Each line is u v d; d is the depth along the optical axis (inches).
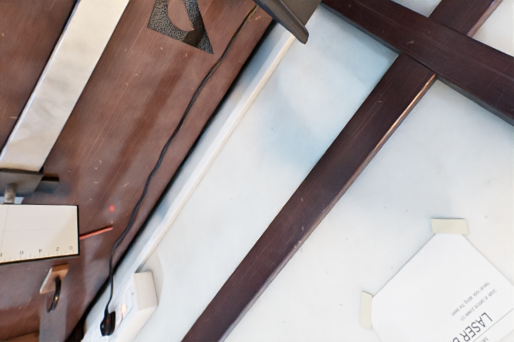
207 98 24.33
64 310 29.03
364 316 14.66
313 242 17.62
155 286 26.68
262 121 23.22
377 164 16.33
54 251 16.26
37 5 14.60
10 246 15.14
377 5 17.95
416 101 15.41
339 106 18.95
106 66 18.04
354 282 15.47
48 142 17.65
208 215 24.49
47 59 16.09
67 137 19.18
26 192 18.30
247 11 21.80
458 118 14.32
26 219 16.55
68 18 15.57
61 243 16.81
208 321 20.31
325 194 17.02
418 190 14.63
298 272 17.74
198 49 21.18
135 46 18.38
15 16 14.40
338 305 15.70
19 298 24.81
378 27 17.50
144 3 17.27
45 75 15.56
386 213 15.34
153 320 25.57
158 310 25.49
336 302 15.81
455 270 12.82
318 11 22.40
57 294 23.93
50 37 15.60
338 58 20.00
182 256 25.31
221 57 22.80
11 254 14.92
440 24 15.16
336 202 17.14
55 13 15.15
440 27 15.11
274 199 20.40
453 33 14.62
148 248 27.99
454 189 13.66
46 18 15.07
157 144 23.95
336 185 16.71
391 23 17.00
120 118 20.62
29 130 16.67
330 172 17.18
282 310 17.77
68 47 15.41
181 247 25.72
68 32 15.04
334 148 17.43
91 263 27.43
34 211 17.15
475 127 13.77
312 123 19.99
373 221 15.66
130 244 31.55
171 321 24.02
